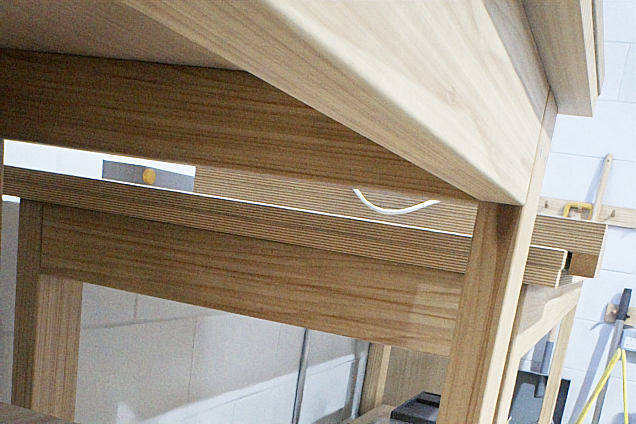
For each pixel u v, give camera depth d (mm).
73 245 915
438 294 768
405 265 775
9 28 672
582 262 712
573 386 3373
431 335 779
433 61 257
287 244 816
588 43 462
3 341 1069
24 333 967
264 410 2020
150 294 889
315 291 815
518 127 463
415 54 237
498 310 601
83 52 732
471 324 611
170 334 1486
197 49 634
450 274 760
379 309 793
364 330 803
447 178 443
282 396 2120
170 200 823
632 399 3295
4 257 1035
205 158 721
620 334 3205
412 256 742
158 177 943
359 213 779
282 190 805
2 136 800
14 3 572
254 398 1940
